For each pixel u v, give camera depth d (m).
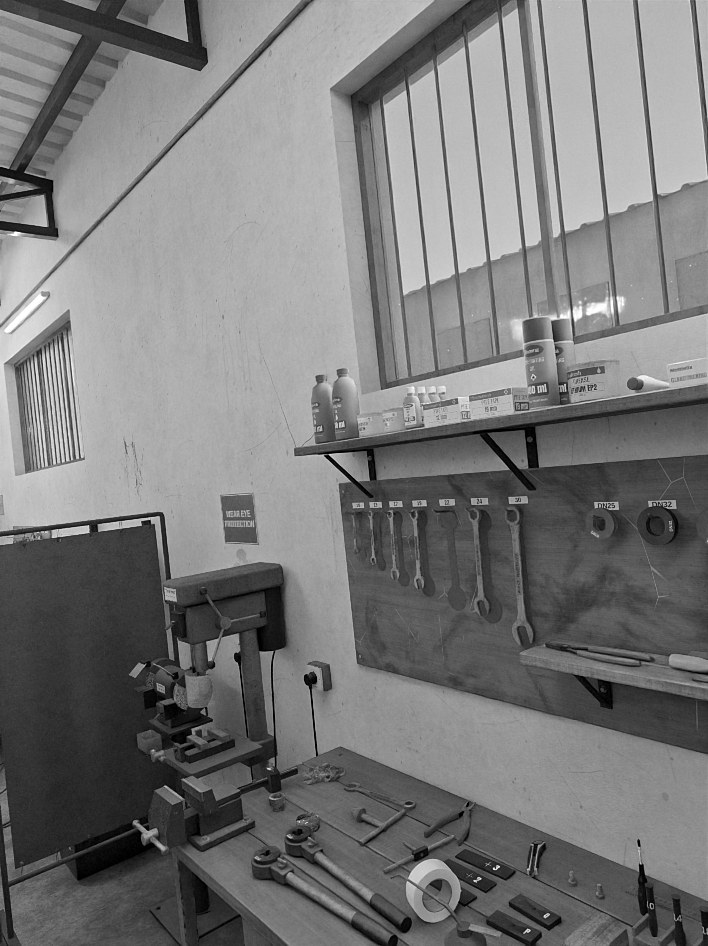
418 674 2.083
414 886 1.455
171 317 3.279
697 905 1.430
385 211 2.335
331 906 1.513
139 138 3.397
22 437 6.062
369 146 2.261
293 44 2.346
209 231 2.917
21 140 4.178
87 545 3.194
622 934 1.282
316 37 2.245
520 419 1.465
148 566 3.370
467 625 1.908
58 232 4.521
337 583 2.403
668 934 1.314
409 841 1.782
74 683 3.129
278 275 2.534
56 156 4.375
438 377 1.942
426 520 2.000
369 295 2.266
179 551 3.429
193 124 2.936
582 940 1.262
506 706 1.846
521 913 1.457
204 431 3.107
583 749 1.666
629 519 1.503
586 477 1.577
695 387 1.173
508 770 1.859
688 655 1.371
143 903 3.089
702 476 1.372
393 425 1.840
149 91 3.264
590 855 1.642
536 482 1.687
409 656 2.109
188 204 3.047
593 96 1.606
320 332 2.361
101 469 4.241
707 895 1.454
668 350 1.424
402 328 2.351
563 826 1.732
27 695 2.990
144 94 3.310
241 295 2.753
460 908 1.498
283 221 2.480
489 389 1.802
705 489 1.370
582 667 1.453
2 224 4.314
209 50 2.792
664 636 1.462
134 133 3.439
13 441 6.045
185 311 3.157
